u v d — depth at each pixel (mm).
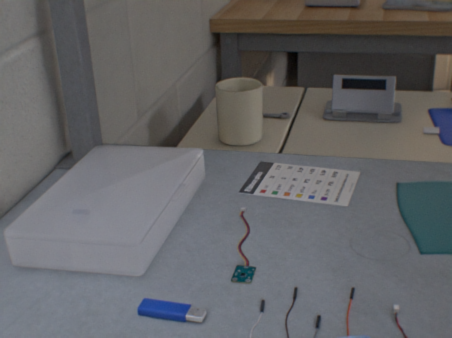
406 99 1270
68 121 785
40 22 746
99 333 508
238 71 1513
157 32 1126
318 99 1290
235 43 1484
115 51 957
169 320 519
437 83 3021
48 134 779
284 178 743
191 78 1340
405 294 538
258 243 619
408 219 648
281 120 1193
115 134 977
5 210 699
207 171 770
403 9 1447
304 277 566
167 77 1192
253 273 571
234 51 1493
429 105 1234
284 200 696
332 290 547
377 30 1371
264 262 589
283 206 684
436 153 1034
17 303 548
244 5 1565
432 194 694
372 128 1140
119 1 962
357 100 1194
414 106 1232
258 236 631
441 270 567
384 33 1371
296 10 1488
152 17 1098
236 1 1614
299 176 746
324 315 517
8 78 689
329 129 1144
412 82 2492
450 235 618
